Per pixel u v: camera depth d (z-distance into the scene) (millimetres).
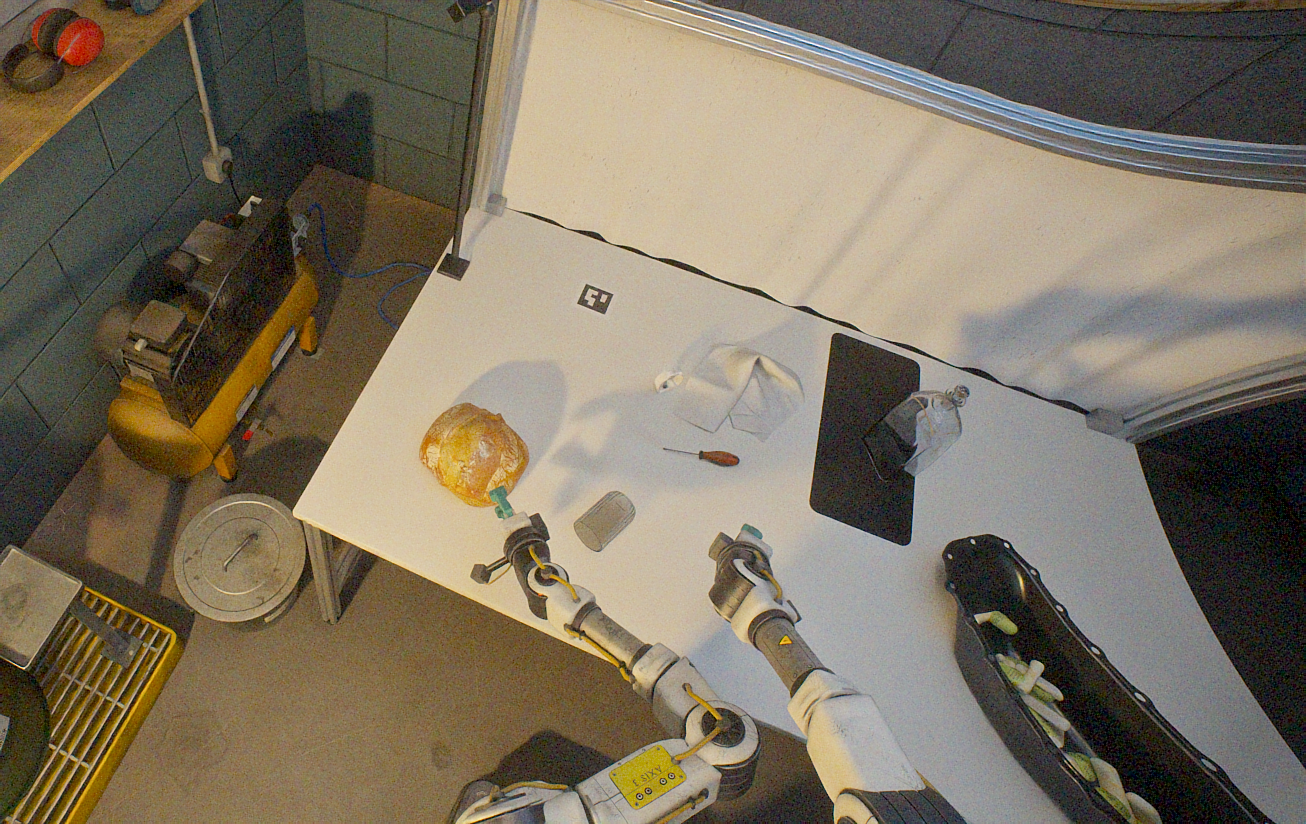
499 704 1885
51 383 1924
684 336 1660
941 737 1196
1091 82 1738
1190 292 1344
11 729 1490
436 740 1826
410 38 2410
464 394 1533
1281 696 2068
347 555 1879
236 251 1791
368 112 2715
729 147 1512
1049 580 1369
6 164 1252
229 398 2000
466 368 1571
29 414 1881
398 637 1967
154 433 1870
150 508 2131
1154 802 1167
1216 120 1736
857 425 1545
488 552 1340
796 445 1512
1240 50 1644
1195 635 1343
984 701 1208
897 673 1251
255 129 2464
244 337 2032
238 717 1826
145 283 2174
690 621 1290
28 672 1725
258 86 2388
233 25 2138
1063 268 1385
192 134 2135
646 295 1724
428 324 1633
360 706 1862
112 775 1718
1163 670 1301
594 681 1931
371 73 2577
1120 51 1681
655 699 940
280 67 2479
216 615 1715
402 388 1532
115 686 1759
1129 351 1461
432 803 1741
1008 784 1171
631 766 834
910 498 1450
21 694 1577
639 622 1284
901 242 1499
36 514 2051
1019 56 1750
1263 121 1725
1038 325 1510
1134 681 1284
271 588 1762
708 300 1727
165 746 1773
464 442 1360
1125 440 1569
